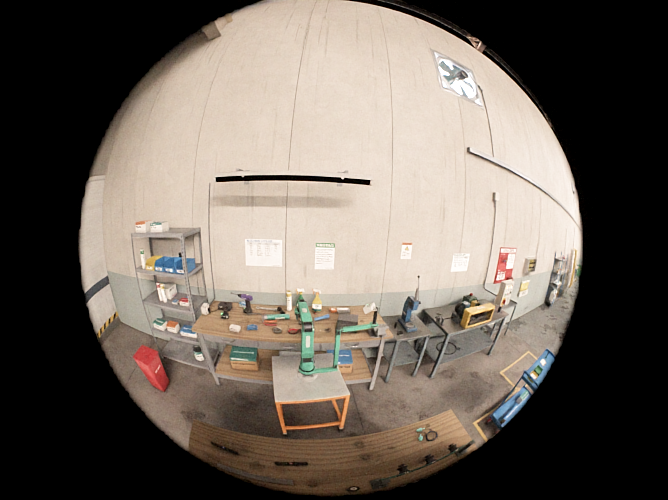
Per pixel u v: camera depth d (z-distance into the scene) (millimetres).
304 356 1523
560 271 2953
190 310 1963
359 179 1955
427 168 2418
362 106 2181
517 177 2632
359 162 2317
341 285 2571
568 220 3358
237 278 2407
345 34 1885
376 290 2641
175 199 2119
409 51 2022
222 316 2024
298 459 661
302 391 1421
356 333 2014
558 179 2915
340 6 1648
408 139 2320
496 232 2748
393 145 2318
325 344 1963
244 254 2364
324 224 2408
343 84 2094
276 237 2373
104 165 1659
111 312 1983
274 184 2258
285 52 1889
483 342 2486
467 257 2737
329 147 2247
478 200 2594
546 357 918
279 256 2416
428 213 2531
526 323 2983
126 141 1731
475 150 2366
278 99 2053
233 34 1626
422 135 2326
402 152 2346
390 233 2519
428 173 2431
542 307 3394
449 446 540
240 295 2206
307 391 1426
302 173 1882
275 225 2346
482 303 2764
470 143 2414
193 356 2223
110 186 1820
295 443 793
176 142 1966
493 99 2289
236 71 1868
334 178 1930
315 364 1778
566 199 3166
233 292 2433
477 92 2243
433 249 2634
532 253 3033
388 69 2087
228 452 573
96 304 1455
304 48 1903
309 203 2345
